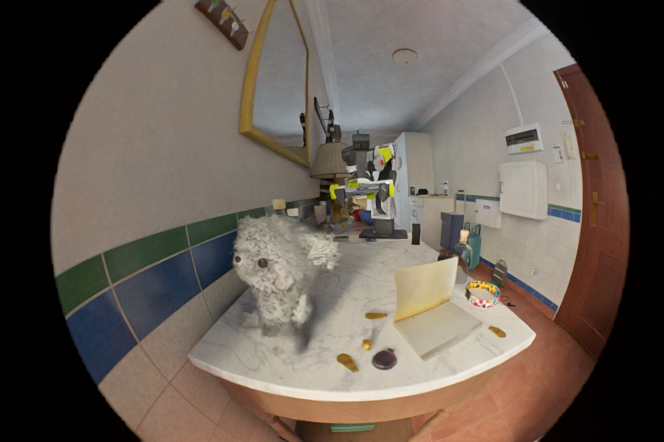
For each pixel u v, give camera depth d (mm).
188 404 95
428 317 209
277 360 159
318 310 259
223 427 125
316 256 174
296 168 776
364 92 2315
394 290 303
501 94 1014
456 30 653
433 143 3064
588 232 337
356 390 122
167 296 143
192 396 112
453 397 156
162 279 140
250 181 385
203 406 119
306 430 362
